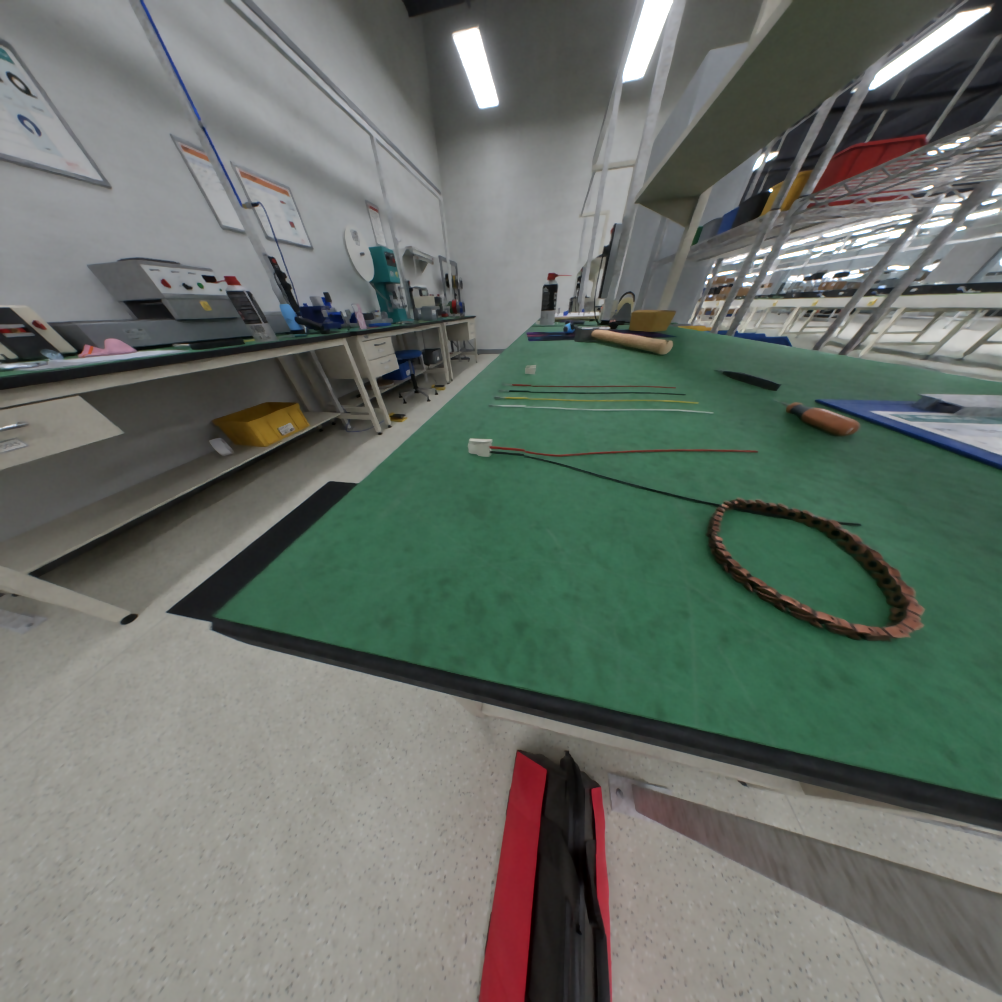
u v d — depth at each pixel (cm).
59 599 70.4
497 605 9.5
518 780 48.6
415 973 38.0
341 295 230.3
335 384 234.0
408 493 15.5
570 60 303.4
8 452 61.8
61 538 91.3
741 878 43.3
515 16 291.5
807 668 7.6
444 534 12.6
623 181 357.4
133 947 40.2
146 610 87.2
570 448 19.7
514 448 18.3
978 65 341.9
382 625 9.0
